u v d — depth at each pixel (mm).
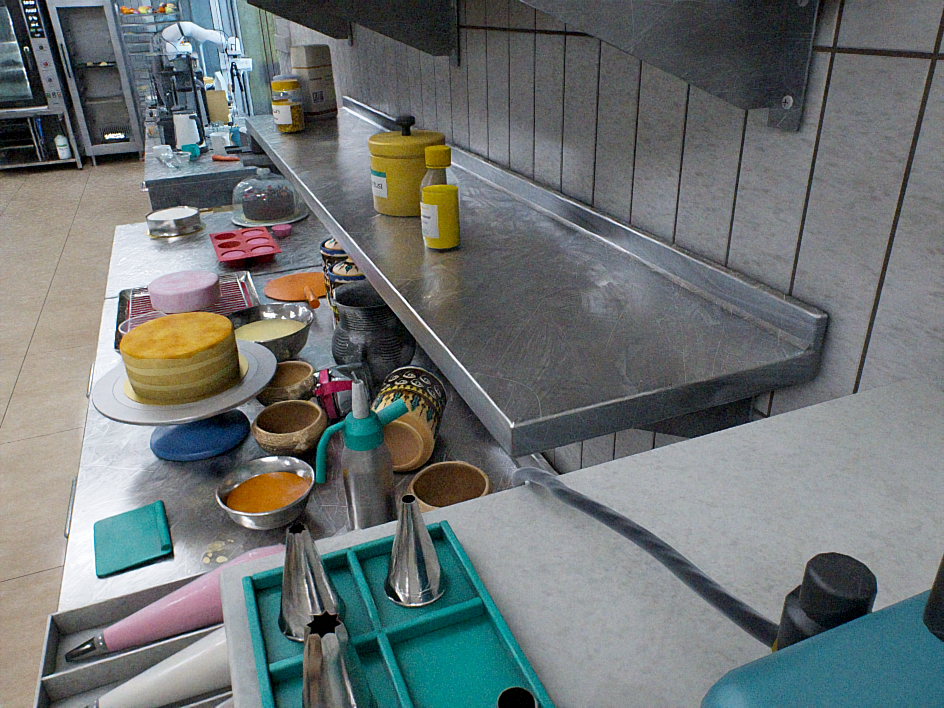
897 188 479
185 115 3891
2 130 8284
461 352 577
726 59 526
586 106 817
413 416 1110
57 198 6802
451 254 796
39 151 8372
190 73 4103
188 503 1110
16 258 5189
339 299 1389
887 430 396
